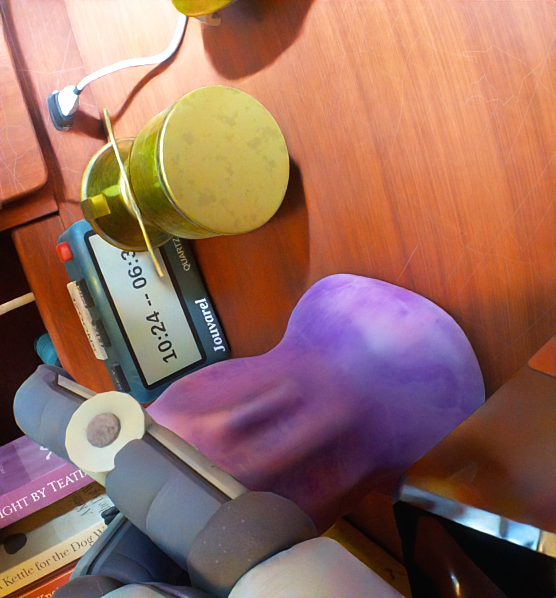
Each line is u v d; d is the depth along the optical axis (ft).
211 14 0.622
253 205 0.609
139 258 0.991
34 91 1.136
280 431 0.508
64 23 1.156
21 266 1.945
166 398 0.558
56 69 1.158
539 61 0.388
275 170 0.625
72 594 0.200
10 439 1.944
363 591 0.186
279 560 0.199
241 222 0.600
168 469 0.246
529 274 0.484
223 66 0.755
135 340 0.979
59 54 1.158
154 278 1.003
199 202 0.571
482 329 0.559
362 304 0.608
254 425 0.504
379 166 0.595
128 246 0.792
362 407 0.557
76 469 1.331
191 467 0.246
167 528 0.231
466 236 0.533
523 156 0.441
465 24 0.430
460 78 0.462
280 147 0.628
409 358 0.564
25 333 1.964
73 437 0.270
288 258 0.815
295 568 0.195
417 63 0.494
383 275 0.660
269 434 0.505
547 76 0.388
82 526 1.365
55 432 0.283
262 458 0.484
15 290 1.938
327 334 0.607
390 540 0.875
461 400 0.549
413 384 0.565
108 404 0.277
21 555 1.290
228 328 1.075
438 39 0.462
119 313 0.967
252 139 0.606
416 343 0.563
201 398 0.549
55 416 0.283
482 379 0.556
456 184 0.518
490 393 0.580
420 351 0.562
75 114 1.137
